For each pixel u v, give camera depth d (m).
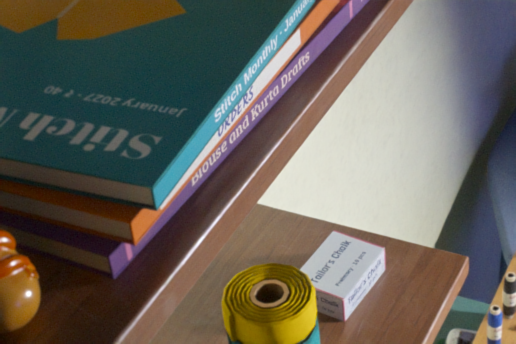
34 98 0.477
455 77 1.474
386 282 0.868
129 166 0.439
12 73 0.493
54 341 0.416
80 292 0.436
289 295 0.755
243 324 0.735
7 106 0.473
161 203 0.438
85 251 0.441
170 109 0.469
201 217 0.469
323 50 0.570
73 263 0.447
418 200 1.435
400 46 1.250
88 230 0.444
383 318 0.838
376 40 0.598
